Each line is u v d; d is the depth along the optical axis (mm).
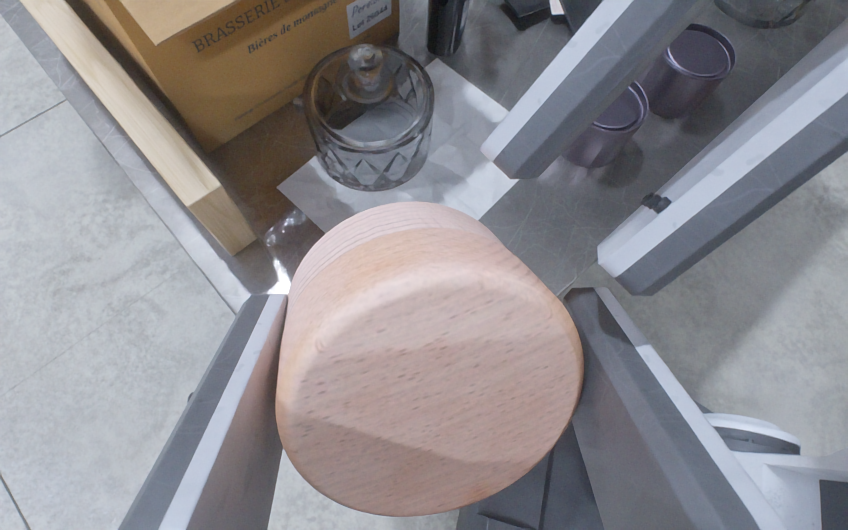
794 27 561
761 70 534
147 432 1111
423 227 84
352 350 70
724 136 76
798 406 1180
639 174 477
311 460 78
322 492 82
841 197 1412
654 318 1254
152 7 256
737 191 61
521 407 82
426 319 70
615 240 78
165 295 1235
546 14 556
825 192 1417
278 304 92
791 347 1236
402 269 69
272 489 84
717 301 1277
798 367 1217
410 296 68
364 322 68
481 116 498
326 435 76
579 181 472
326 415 74
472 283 69
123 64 508
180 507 54
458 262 70
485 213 455
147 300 1228
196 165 350
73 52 386
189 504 54
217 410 67
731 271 1311
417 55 526
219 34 380
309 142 479
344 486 82
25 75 1483
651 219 68
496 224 451
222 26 377
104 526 1037
